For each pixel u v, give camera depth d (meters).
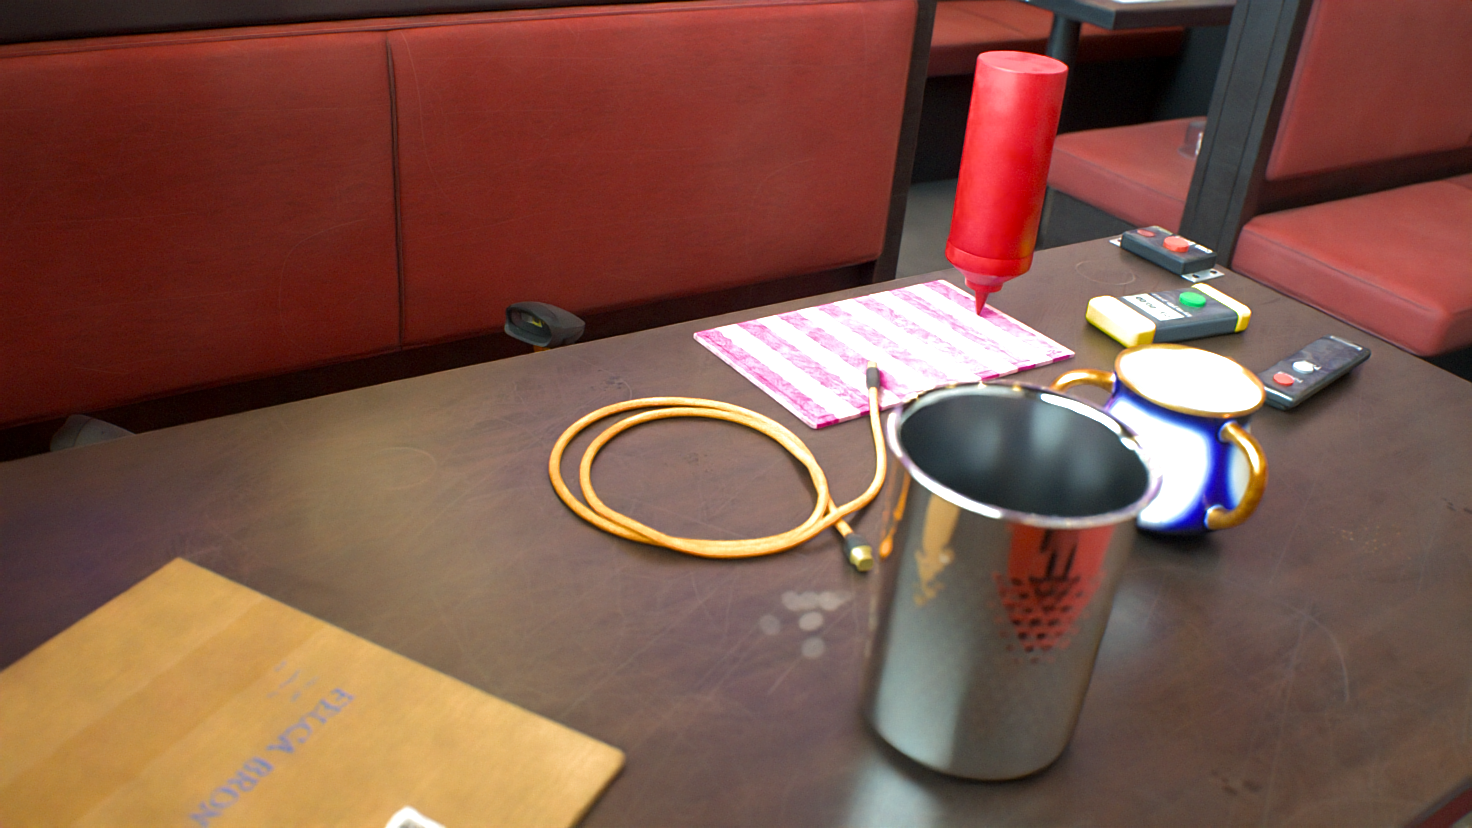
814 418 1.004
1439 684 0.781
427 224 1.426
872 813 0.654
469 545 0.827
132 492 0.845
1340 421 1.085
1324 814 0.676
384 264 1.418
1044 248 2.887
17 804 0.601
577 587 0.798
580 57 1.438
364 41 1.301
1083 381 0.886
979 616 0.620
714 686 0.729
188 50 1.210
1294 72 2.292
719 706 0.715
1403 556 0.906
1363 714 0.751
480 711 0.689
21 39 1.149
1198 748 0.715
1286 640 0.809
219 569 0.782
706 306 1.785
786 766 0.678
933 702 0.655
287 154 1.299
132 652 0.704
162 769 0.631
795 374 1.067
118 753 0.637
